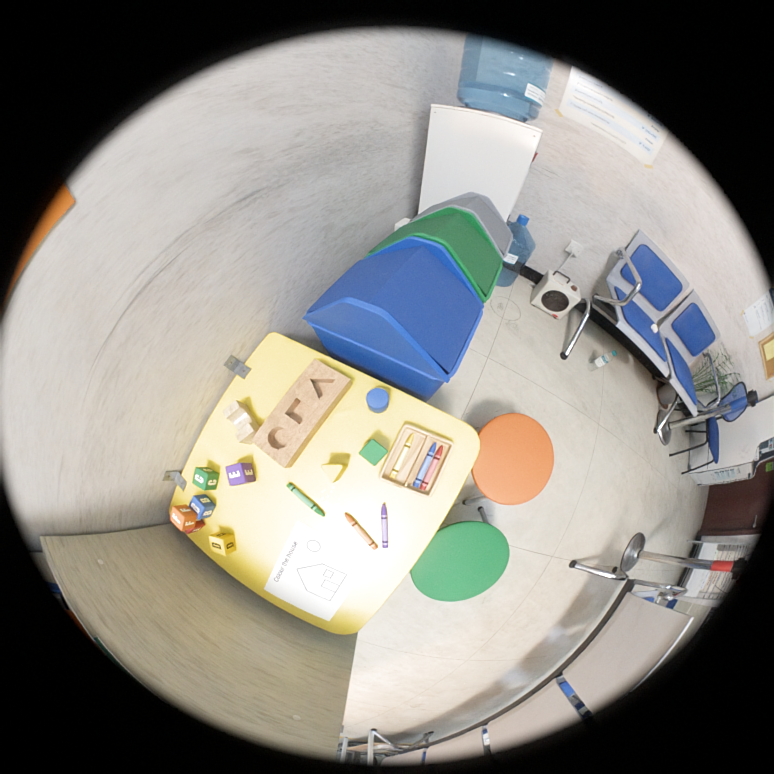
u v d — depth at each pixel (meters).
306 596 0.283
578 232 0.712
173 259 0.174
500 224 0.492
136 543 0.177
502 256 0.477
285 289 0.441
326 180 0.301
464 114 0.204
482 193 0.476
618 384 0.999
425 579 0.476
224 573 0.303
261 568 0.297
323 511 0.346
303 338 0.624
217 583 0.258
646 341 0.598
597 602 0.525
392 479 0.363
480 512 0.744
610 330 1.098
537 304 1.103
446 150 0.363
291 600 0.276
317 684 0.107
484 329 1.062
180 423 0.327
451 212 0.405
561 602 0.582
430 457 0.366
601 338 1.108
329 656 0.197
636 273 0.462
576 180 0.438
